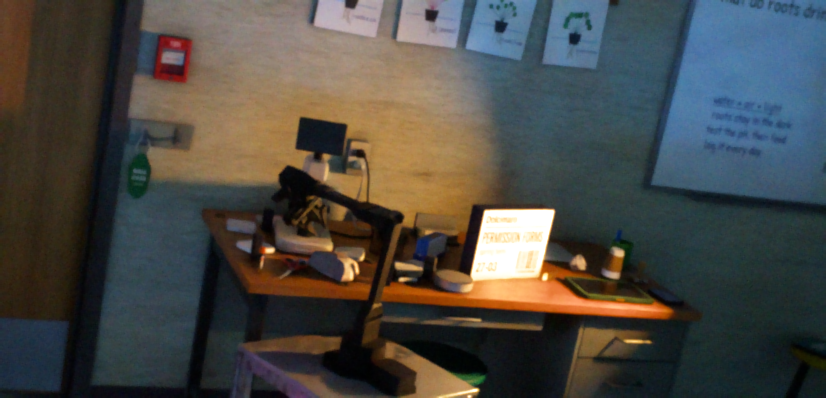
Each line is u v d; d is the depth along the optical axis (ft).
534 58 14.162
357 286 11.605
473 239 12.428
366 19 13.260
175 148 12.941
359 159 13.626
